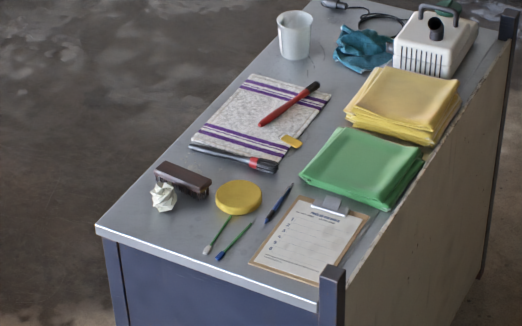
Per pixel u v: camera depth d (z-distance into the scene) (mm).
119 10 4675
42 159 3876
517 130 3939
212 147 2497
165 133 3978
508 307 3257
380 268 2291
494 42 2816
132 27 4563
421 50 2637
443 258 2810
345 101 2626
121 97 4165
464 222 2917
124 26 4571
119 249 2319
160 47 4436
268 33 4499
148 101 4140
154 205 2316
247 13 4629
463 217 2888
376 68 2673
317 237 2243
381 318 2416
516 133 3925
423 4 2690
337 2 2949
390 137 2509
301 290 2131
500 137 3017
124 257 2327
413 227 2442
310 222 2280
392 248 2332
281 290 2134
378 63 2745
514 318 3221
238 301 2226
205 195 2364
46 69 4330
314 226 2269
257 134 2523
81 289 3361
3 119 4072
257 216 2306
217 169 2433
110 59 4375
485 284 3334
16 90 4220
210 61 4345
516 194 3661
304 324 2167
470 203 2917
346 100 2629
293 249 2216
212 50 4408
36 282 3390
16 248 3515
